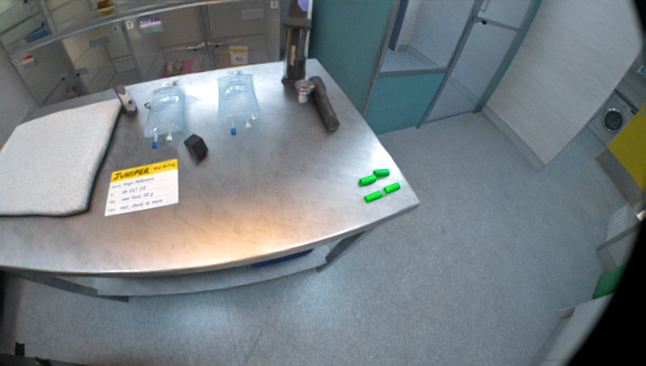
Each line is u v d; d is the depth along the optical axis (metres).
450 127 1.728
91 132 0.427
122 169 0.376
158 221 0.308
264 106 0.527
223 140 0.444
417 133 1.665
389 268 0.930
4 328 0.384
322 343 0.688
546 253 0.769
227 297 0.840
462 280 0.814
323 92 0.517
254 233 0.306
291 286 0.891
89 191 0.322
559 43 0.950
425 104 1.499
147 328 0.675
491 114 1.800
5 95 1.038
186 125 0.474
